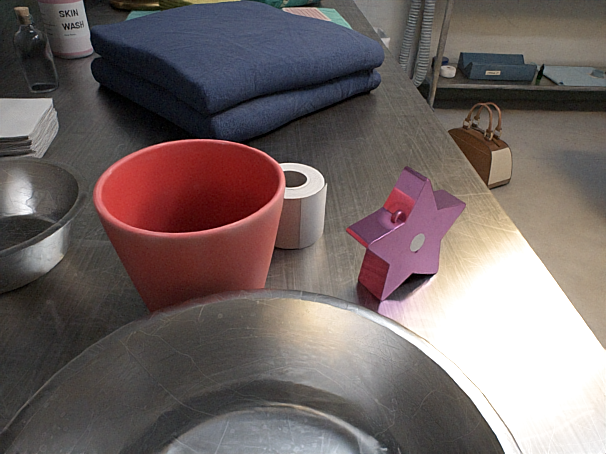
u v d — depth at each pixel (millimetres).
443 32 2546
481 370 288
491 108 3116
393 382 227
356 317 233
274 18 663
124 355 215
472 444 192
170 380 232
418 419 218
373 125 579
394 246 309
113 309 315
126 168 287
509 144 2674
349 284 345
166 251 234
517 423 260
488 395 273
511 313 328
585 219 2079
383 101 647
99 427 207
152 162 302
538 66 3009
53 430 189
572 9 2942
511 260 376
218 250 241
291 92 556
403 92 679
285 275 350
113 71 599
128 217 291
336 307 235
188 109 511
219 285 261
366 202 436
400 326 226
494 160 2166
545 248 1893
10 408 253
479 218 423
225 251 244
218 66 492
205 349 239
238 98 498
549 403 271
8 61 694
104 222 240
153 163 302
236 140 509
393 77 732
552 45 3068
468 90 3207
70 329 299
